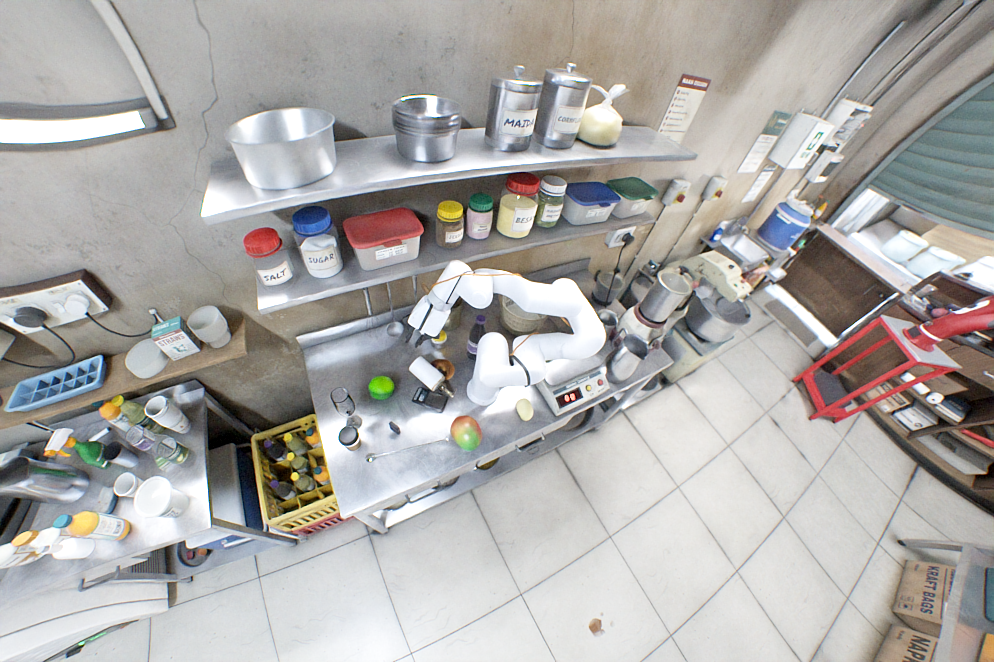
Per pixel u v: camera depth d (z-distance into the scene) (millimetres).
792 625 1393
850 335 2376
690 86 1089
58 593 805
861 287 2490
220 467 1308
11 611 725
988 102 1798
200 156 640
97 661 1060
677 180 1495
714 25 912
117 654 1077
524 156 805
